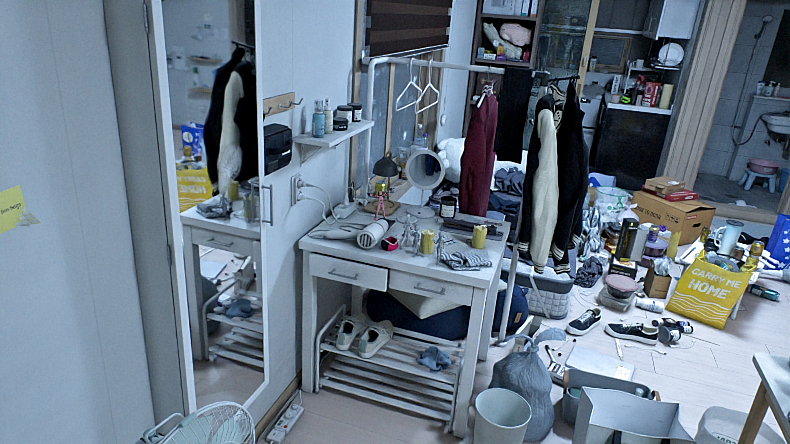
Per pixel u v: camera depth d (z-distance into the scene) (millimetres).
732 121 6166
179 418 1453
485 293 1928
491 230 2257
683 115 4832
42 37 983
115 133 1183
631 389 2376
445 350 2333
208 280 1409
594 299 3351
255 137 1502
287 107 1795
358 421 2235
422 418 2277
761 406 1624
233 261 1508
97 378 1261
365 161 2515
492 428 1937
